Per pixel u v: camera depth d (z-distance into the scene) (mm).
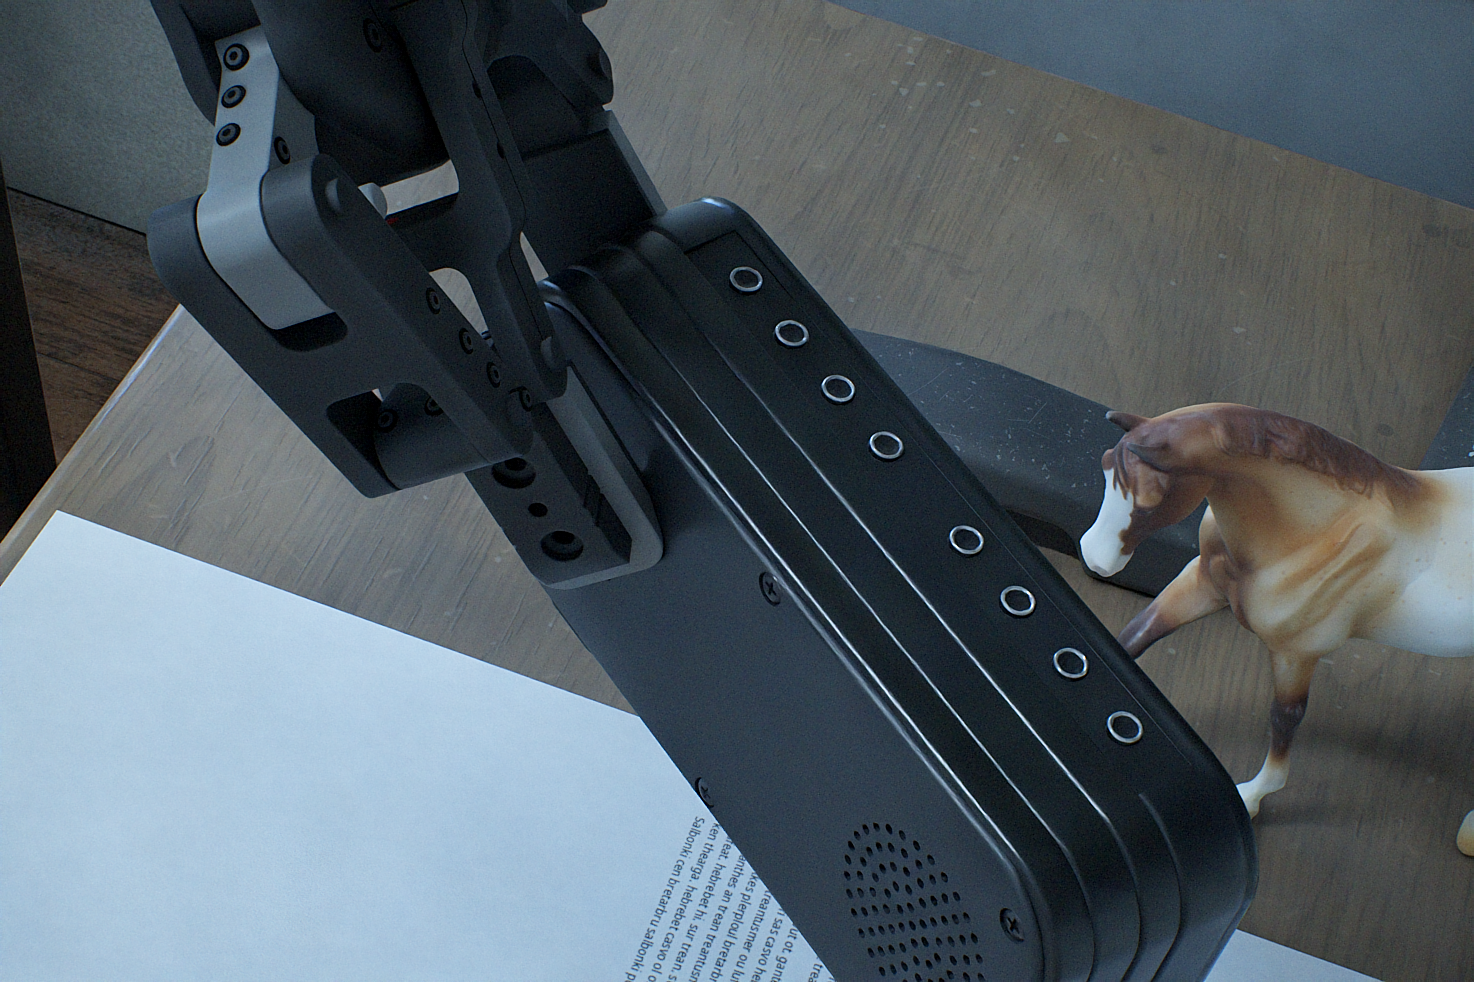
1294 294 992
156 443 851
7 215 1013
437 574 831
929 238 982
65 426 1912
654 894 761
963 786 390
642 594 445
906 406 430
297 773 770
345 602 818
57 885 732
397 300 363
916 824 400
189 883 739
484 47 415
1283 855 807
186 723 776
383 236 364
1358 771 835
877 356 875
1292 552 733
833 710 409
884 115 1029
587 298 435
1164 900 391
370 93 375
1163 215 1013
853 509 416
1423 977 783
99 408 1929
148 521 828
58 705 773
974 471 854
